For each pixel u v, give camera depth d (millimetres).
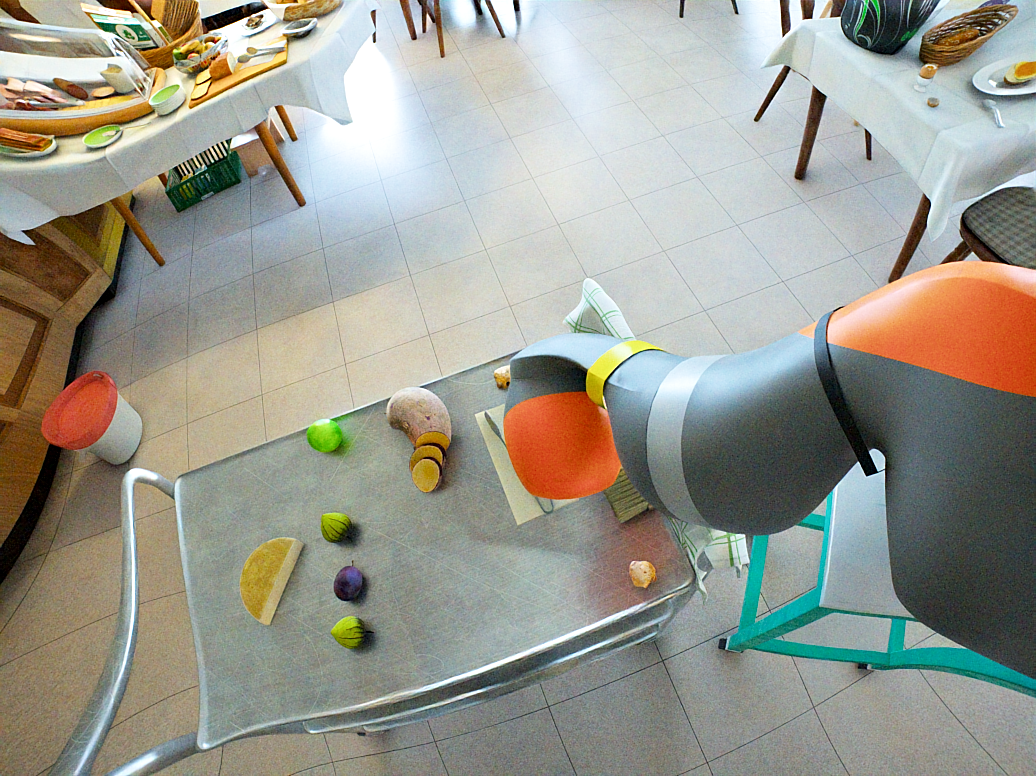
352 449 925
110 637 1584
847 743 1241
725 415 359
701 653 1443
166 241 2623
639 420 418
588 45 3110
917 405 262
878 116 1619
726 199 2329
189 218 2690
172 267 2503
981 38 1496
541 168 2559
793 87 2737
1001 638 232
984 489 223
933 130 1402
